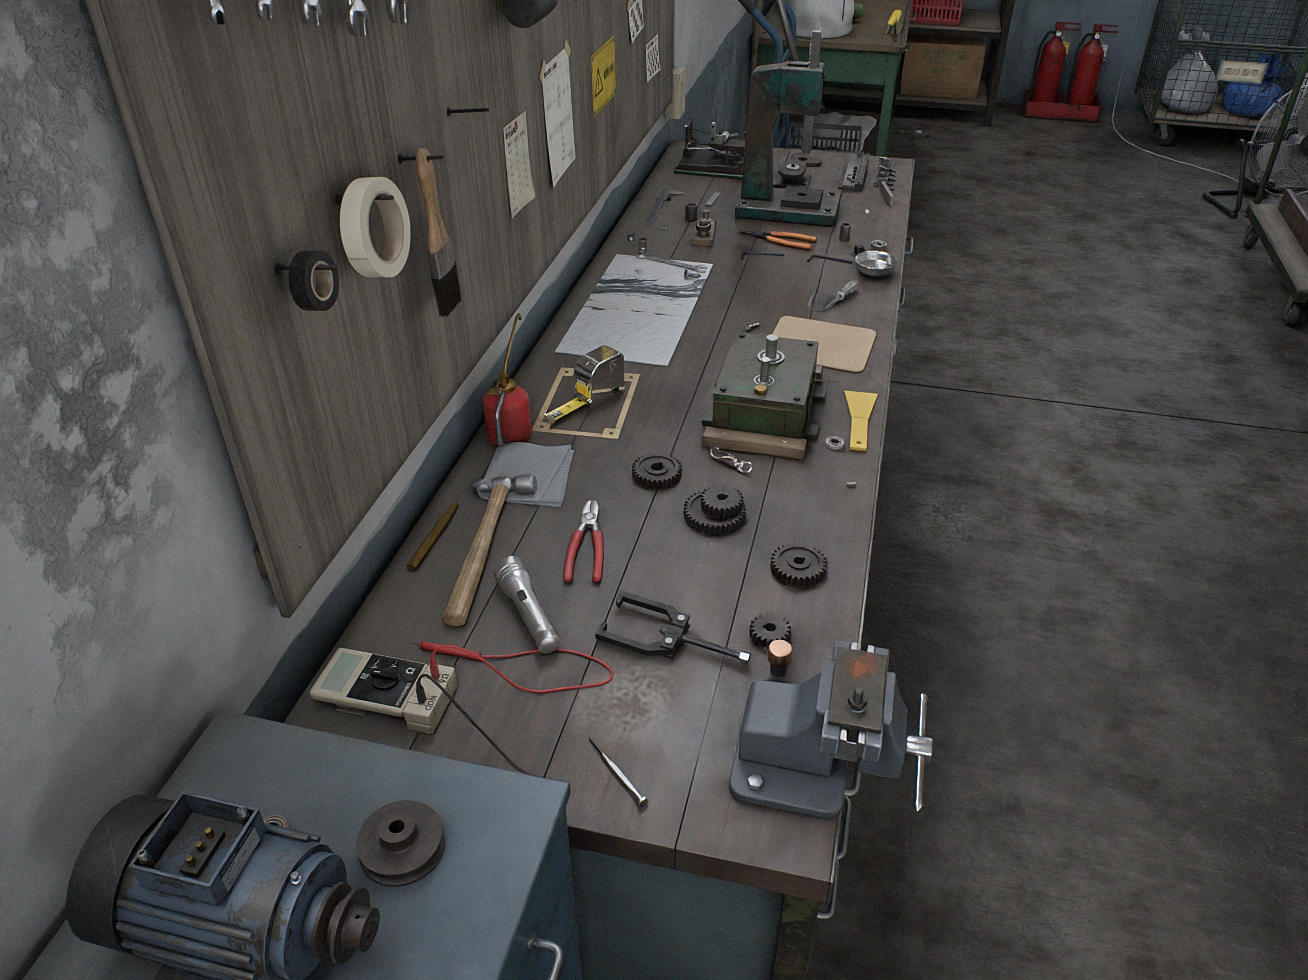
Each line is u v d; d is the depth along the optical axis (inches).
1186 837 81.52
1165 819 82.86
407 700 47.99
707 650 52.32
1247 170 198.72
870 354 76.00
